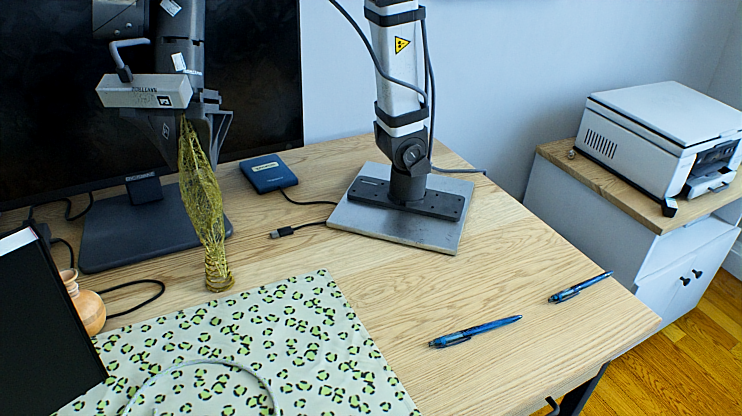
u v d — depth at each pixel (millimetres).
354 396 529
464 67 1140
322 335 599
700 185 1154
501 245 765
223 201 826
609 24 1299
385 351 584
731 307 1690
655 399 1360
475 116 1246
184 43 507
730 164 1256
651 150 1133
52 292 428
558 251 759
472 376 559
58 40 553
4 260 380
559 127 1442
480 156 1341
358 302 649
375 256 728
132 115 497
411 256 732
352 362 567
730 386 1393
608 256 1240
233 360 559
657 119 1143
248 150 772
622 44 1374
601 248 1256
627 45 1388
